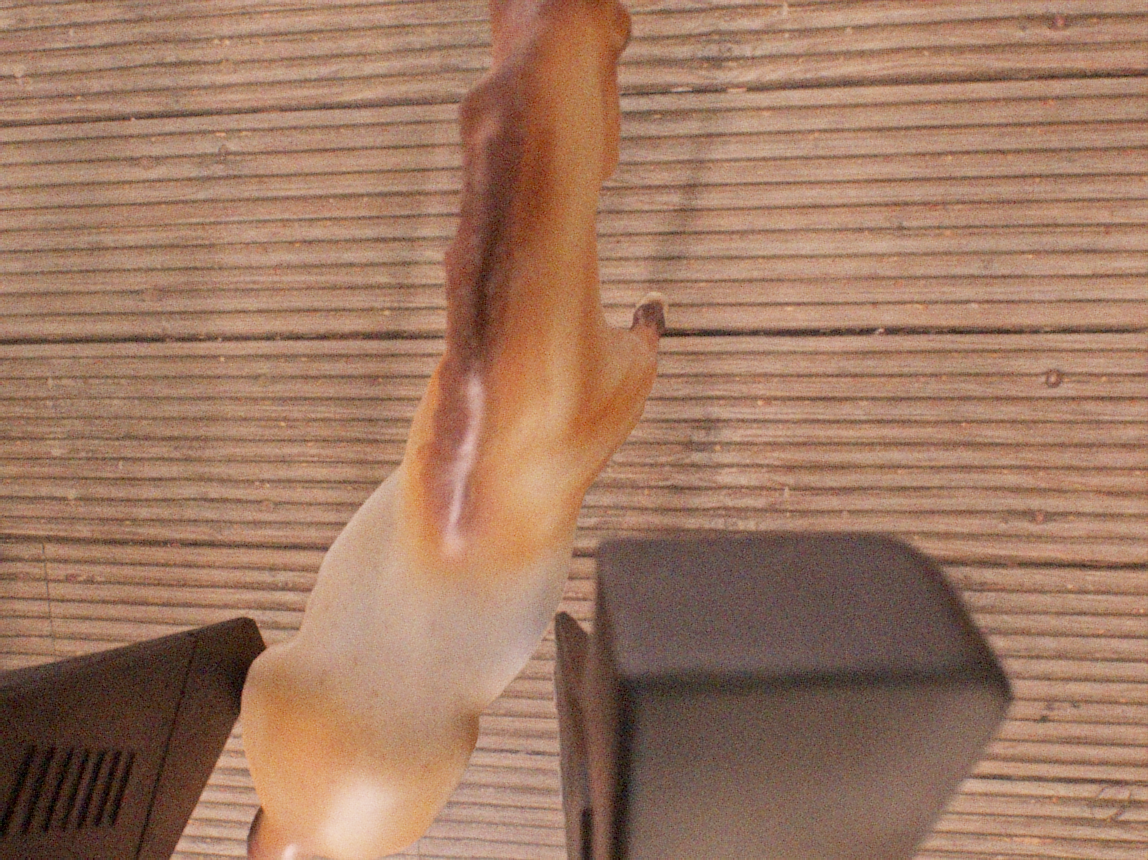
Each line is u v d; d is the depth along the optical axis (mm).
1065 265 218
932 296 224
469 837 266
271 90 237
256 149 241
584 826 56
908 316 225
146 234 249
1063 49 210
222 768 274
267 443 254
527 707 257
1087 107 212
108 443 261
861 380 229
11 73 246
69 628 273
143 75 241
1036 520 229
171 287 250
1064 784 239
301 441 253
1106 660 232
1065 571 230
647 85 224
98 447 261
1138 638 230
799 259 226
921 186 220
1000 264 220
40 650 276
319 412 250
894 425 230
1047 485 227
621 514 244
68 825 92
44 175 250
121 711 103
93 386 259
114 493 263
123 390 257
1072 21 209
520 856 265
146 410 257
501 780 262
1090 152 213
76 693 94
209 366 253
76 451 263
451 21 228
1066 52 210
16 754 84
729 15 219
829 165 222
